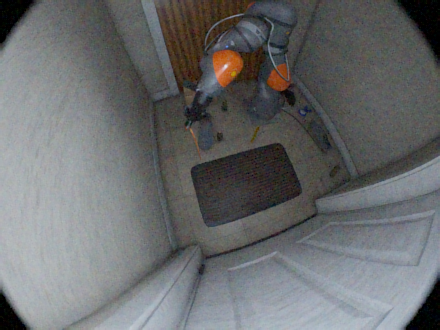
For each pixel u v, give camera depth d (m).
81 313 0.089
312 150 0.958
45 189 0.142
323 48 0.676
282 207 0.834
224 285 0.375
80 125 0.275
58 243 0.134
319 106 1.020
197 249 0.685
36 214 0.106
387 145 0.483
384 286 0.067
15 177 0.073
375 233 0.226
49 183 0.155
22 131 0.089
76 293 0.112
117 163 0.450
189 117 0.568
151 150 0.875
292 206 0.832
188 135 1.013
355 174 0.819
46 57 0.102
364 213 0.390
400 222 0.165
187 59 0.859
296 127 1.026
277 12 0.305
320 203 0.773
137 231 0.447
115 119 0.484
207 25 0.634
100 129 0.374
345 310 0.090
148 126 0.918
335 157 0.936
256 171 0.911
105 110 0.413
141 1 0.346
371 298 0.070
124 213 0.409
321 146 0.954
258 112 1.005
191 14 0.533
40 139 0.138
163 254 0.571
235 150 0.966
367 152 0.671
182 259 0.487
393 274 0.068
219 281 0.414
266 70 0.681
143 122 0.830
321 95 0.954
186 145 0.986
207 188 0.882
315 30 0.627
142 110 0.849
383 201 0.316
